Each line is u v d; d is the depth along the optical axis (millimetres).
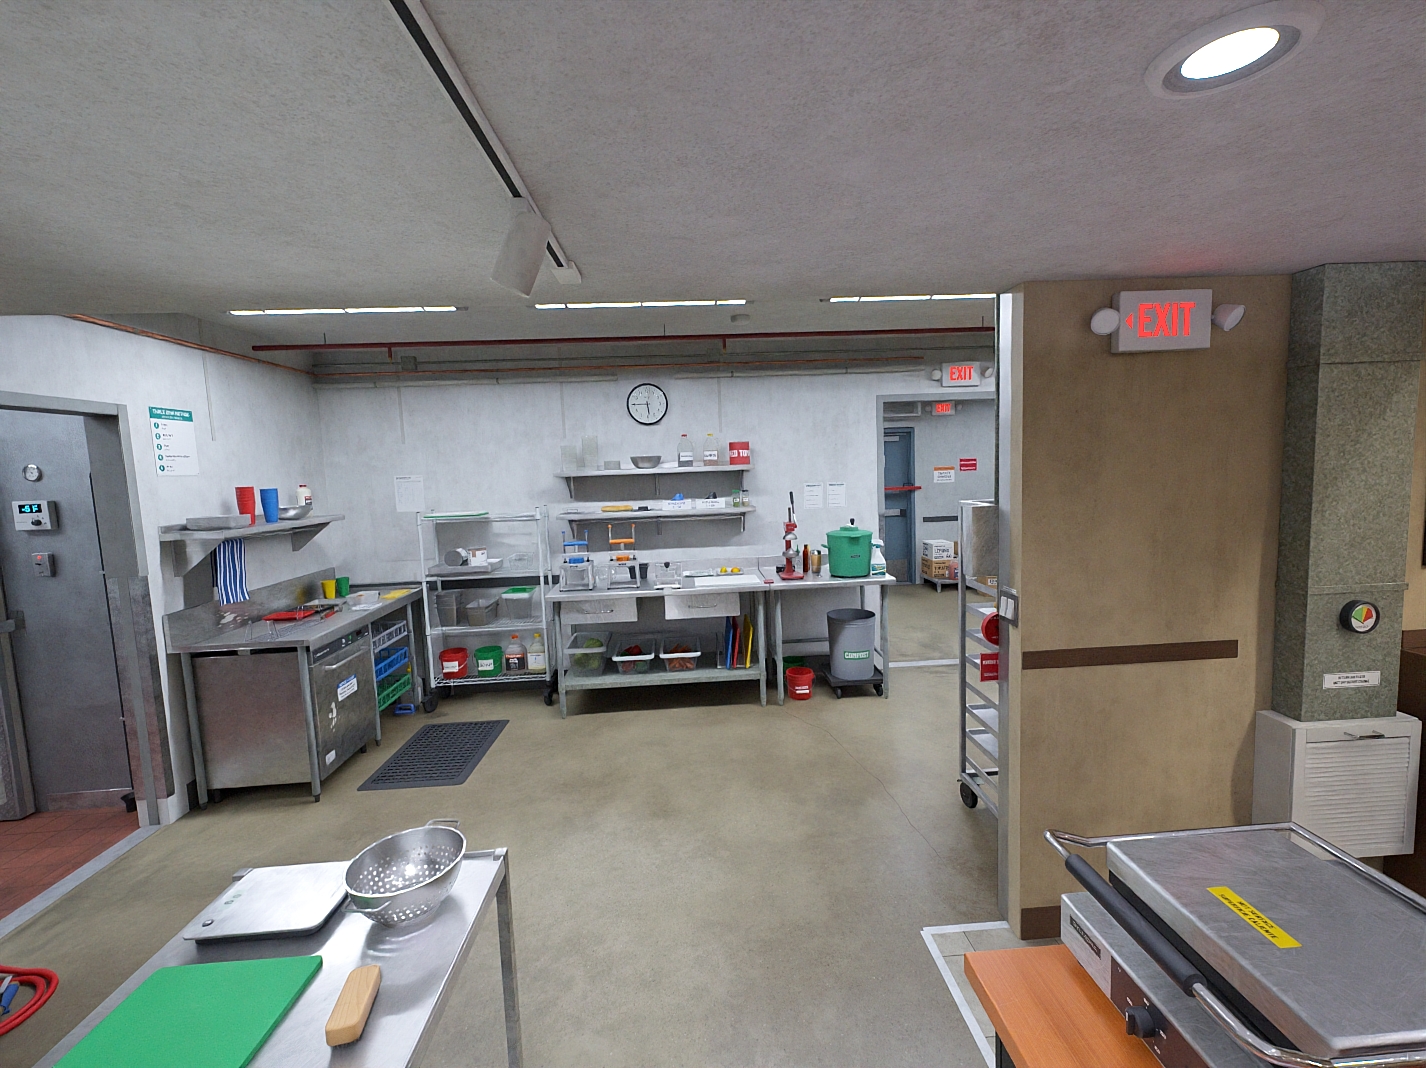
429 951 1180
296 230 1376
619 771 3566
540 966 2187
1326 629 2065
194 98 897
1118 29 825
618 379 4779
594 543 4886
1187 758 2199
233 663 3302
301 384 4469
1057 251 1721
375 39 789
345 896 1345
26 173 1093
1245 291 2054
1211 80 939
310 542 4490
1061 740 2163
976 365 4898
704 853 2782
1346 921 823
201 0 717
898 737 3861
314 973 1135
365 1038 1004
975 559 2239
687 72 876
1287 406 2089
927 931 2276
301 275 1677
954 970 2102
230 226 1343
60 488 3242
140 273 1619
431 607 4853
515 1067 1497
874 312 4030
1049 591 2109
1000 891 2348
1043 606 2112
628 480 4856
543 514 4711
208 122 957
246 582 3828
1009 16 792
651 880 2615
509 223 1379
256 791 3511
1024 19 798
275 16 745
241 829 3132
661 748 3836
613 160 1116
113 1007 1087
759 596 4339
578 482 4834
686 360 4798
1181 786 2207
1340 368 1984
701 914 2406
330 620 3817
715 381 4827
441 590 4804
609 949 2251
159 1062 966
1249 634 2169
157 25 754
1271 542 2142
